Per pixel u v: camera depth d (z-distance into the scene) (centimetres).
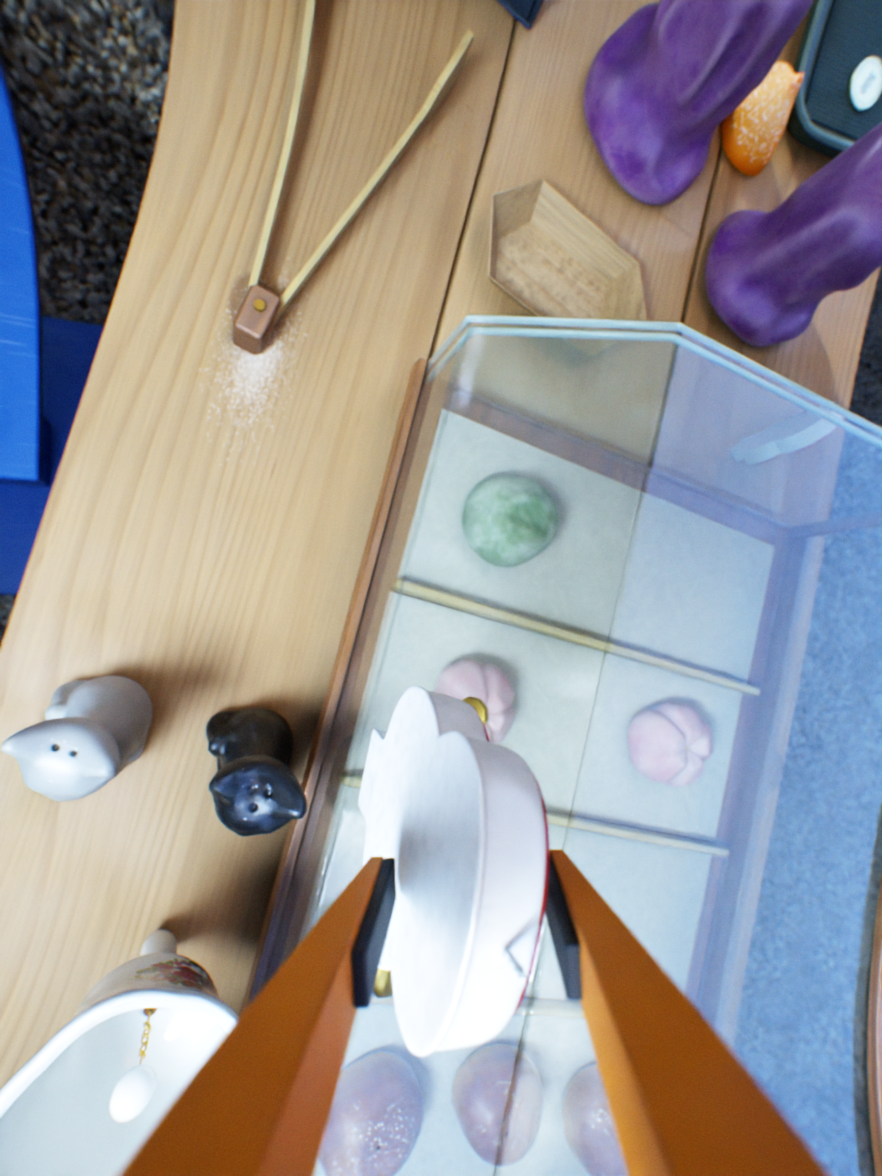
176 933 34.8
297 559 37.4
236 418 36.4
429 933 10.1
